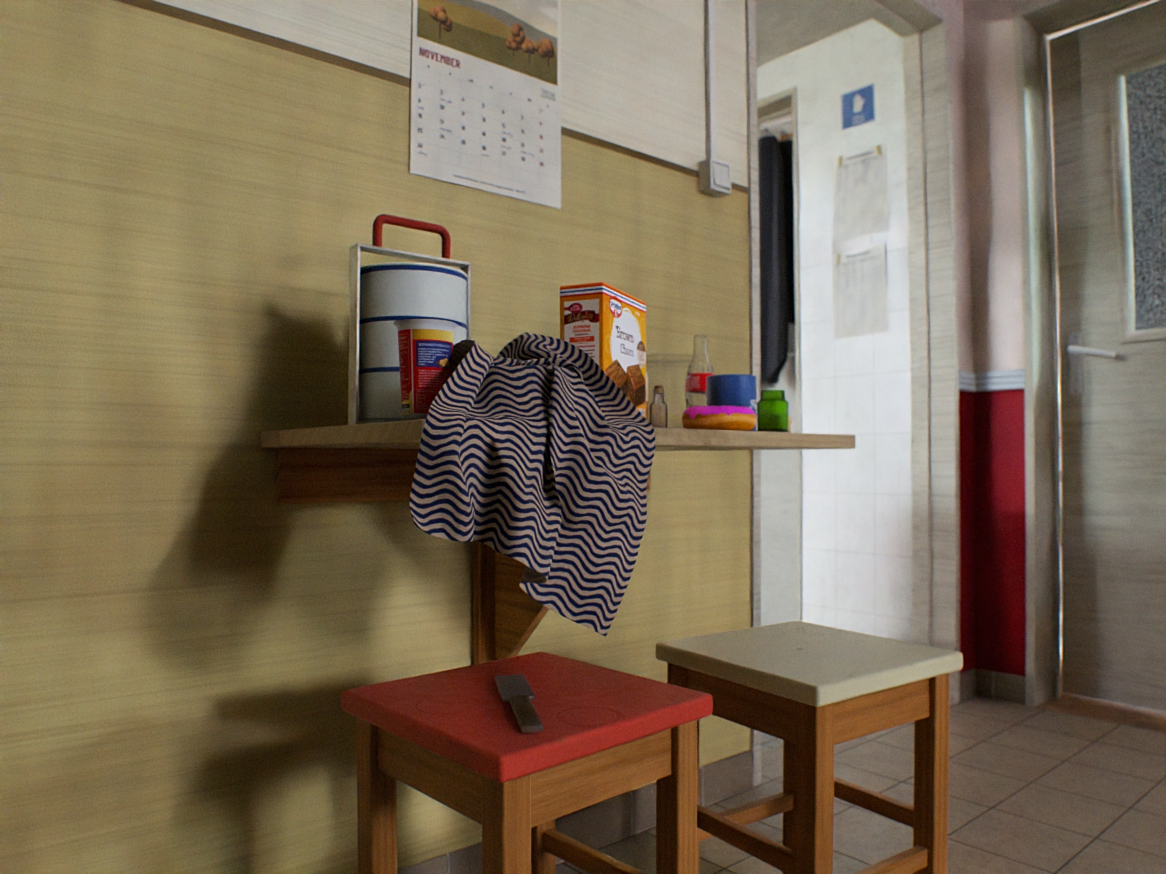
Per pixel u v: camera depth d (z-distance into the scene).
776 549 3.292
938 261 2.470
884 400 2.756
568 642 1.494
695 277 1.726
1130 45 2.348
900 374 2.713
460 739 0.780
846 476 2.862
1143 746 2.010
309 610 1.190
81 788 0.997
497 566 1.349
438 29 1.337
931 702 1.113
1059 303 2.512
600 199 1.562
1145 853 1.450
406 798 1.282
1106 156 2.404
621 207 1.596
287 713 1.166
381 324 1.015
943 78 2.459
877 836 1.556
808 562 2.973
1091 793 1.731
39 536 0.976
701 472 1.727
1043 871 1.400
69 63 1.001
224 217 1.123
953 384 2.432
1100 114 2.416
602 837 1.528
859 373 2.829
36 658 0.971
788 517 3.260
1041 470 2.411
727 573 1.774
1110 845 1.488
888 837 1.551
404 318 1.011
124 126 1.042
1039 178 2.454
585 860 1.027
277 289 1.169
